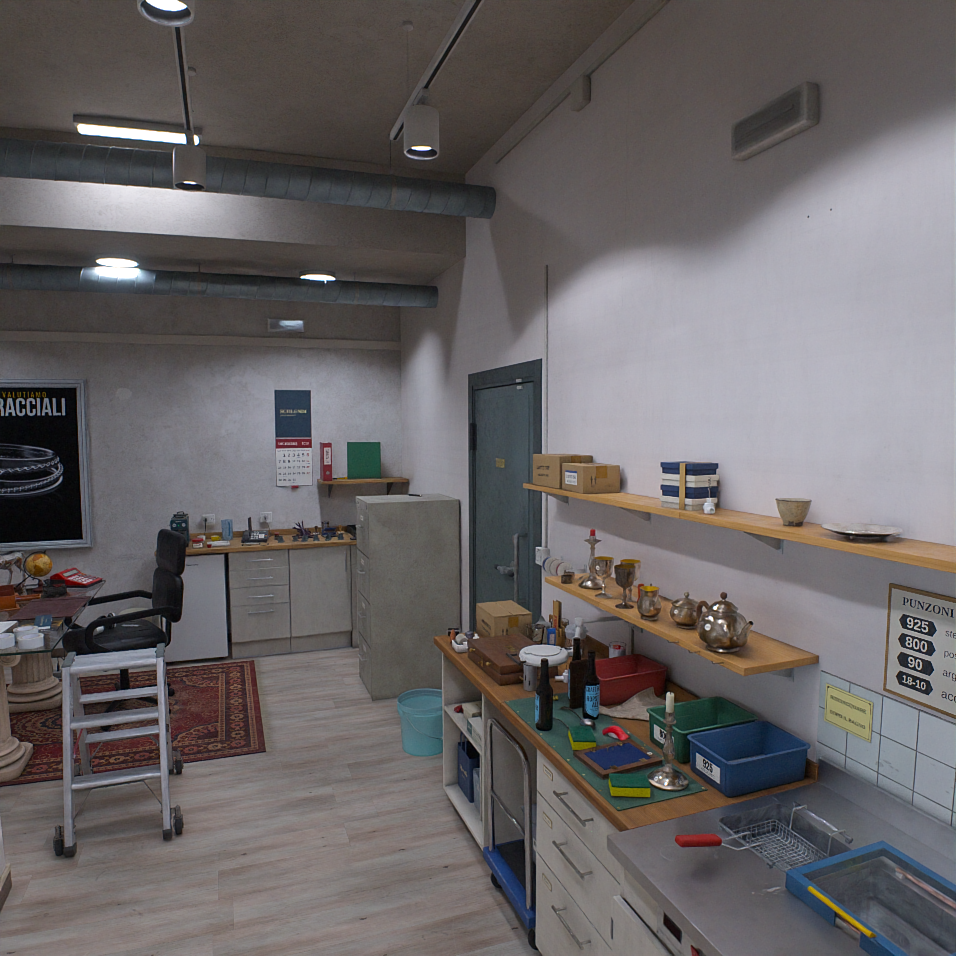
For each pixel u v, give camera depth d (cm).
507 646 281.3
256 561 539.7
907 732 160.5
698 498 217.1
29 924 243.0
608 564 251.8
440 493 518.6
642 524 267.2
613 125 277.0
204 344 563.3
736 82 209.3
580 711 234.1
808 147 184.3
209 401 570.0
